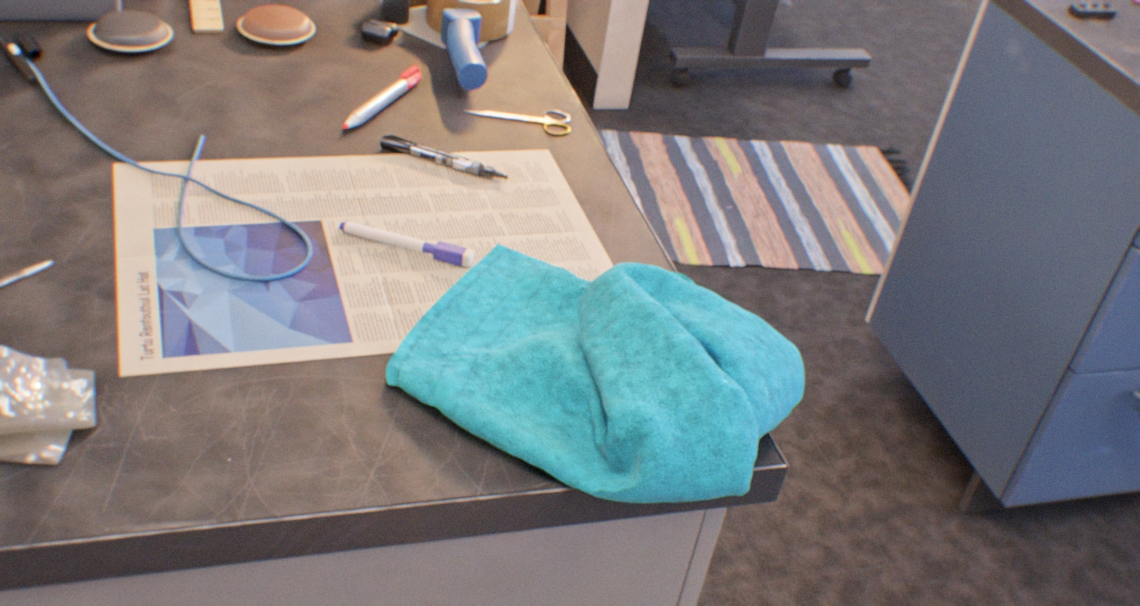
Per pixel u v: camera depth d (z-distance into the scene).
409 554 0.851
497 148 1.203
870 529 2.137
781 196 3.037
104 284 0.944
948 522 2.180
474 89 1.271
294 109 1.208
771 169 3.143
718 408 0.837
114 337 0.896
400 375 0.889
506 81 1.324
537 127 1.249
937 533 2.153
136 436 0.818
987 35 2.055
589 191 1.161
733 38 3.435
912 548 2.114
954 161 2.164
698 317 0.913
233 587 0.822
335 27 1.372
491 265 1.030
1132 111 1.750
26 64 1.177
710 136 3.253
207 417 0.842
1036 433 1.996
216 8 1.357
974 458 2.158
